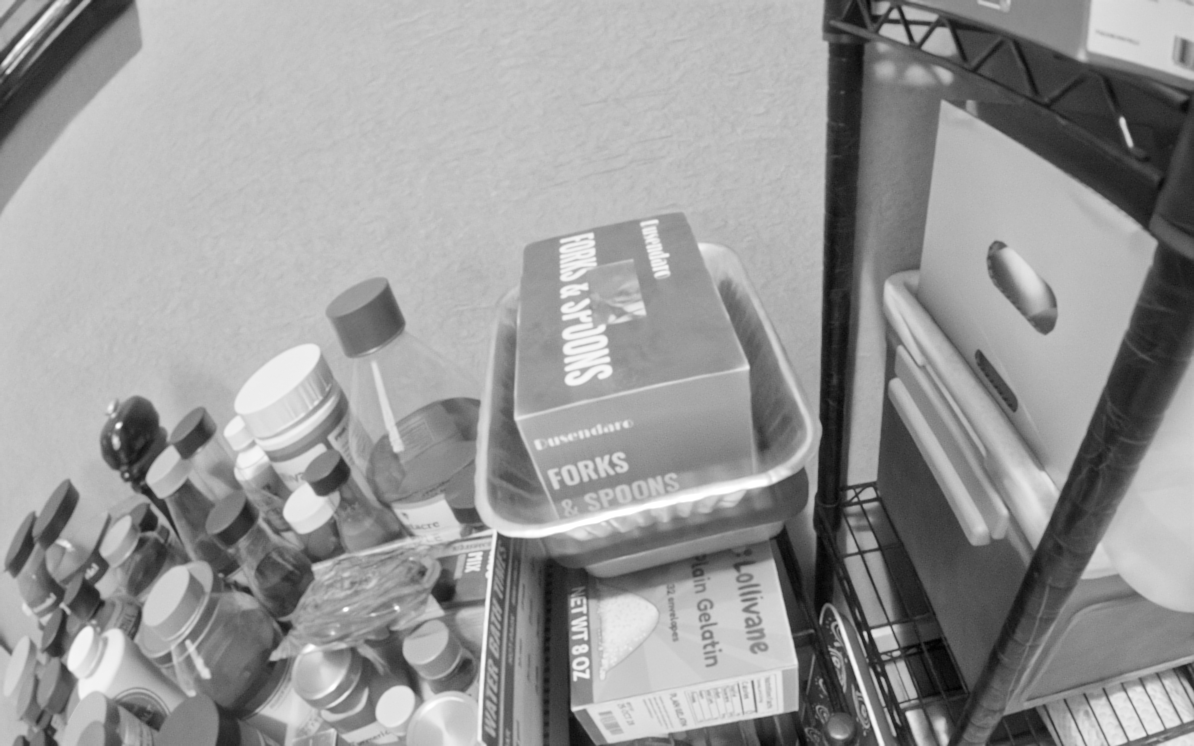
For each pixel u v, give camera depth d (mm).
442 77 268
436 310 432
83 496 372
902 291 487
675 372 290
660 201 418
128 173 139
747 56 328
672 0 273
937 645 1160
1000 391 441
